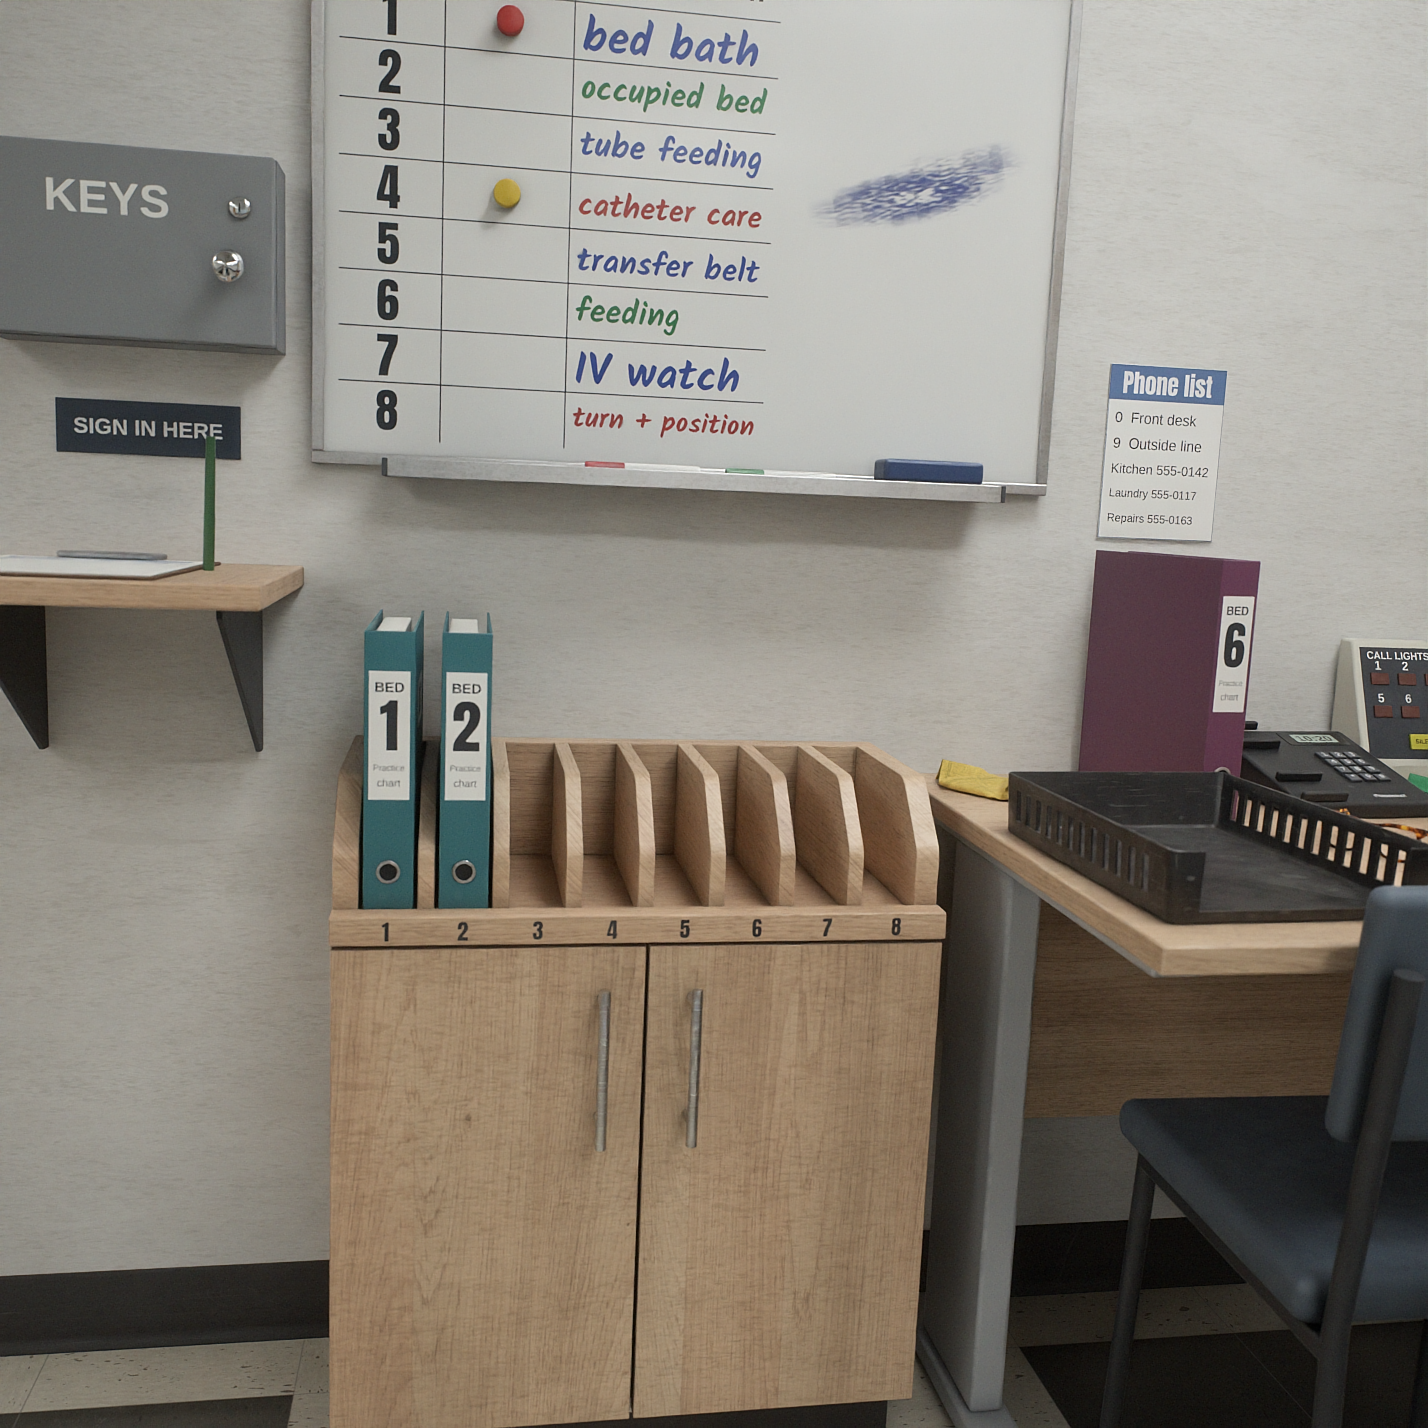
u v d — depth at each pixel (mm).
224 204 1512
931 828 1551
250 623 1576
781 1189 1529
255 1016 1740
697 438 1711
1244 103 1777
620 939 1453
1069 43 1711
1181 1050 1777
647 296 1675
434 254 1628
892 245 1715
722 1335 1543
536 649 1730
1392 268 1844
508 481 1641
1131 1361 1829
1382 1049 1093
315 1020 1754
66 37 1542
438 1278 1478
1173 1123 1467
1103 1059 1760
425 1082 1443
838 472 1747
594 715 1755
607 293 1667
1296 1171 1369
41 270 1491
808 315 1711
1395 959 1095
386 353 1635
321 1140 1778
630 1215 1503
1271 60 1775
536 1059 1459
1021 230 1739
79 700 1649
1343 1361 1157
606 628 1741
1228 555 1867
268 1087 1757
